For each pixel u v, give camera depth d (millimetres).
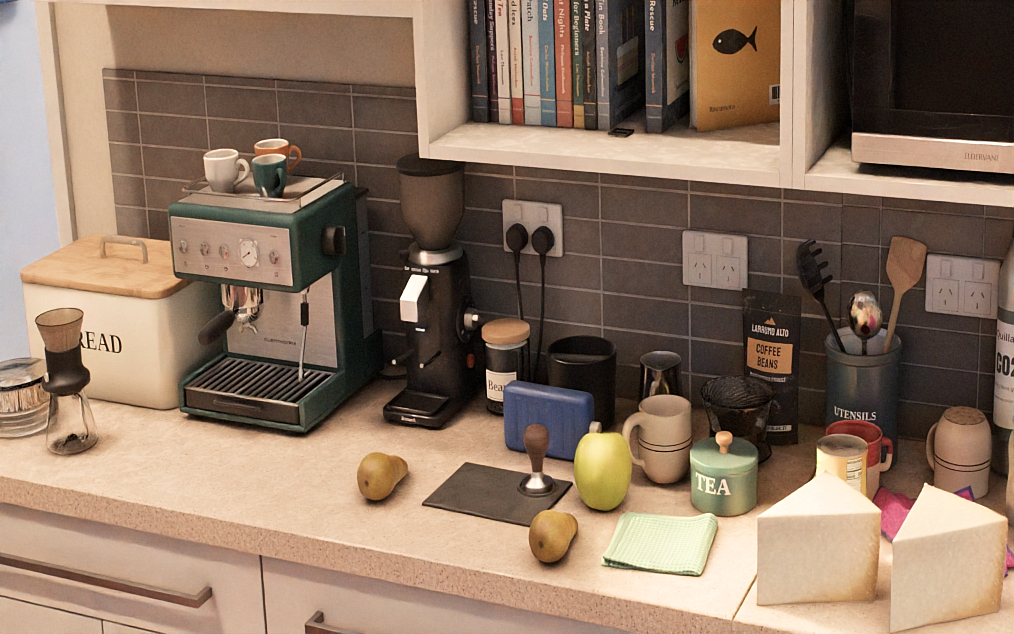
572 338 2860
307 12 2769
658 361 2772
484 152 2473
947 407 2673
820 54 2303
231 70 3117
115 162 3278
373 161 3022
